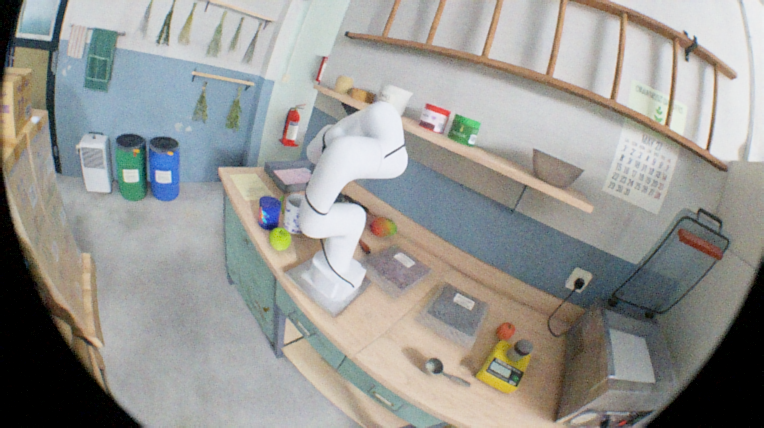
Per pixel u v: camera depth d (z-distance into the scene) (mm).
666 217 383
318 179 418
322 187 412
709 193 240
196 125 1711
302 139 2822
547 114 734
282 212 846
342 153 396
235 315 843
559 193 514
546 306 597
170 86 1396
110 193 870
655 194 436
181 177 1671
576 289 538
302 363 652
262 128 2156
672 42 393
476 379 323
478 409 221
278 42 1976
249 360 603
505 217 787
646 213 449
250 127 2122
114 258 516
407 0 1129
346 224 511
